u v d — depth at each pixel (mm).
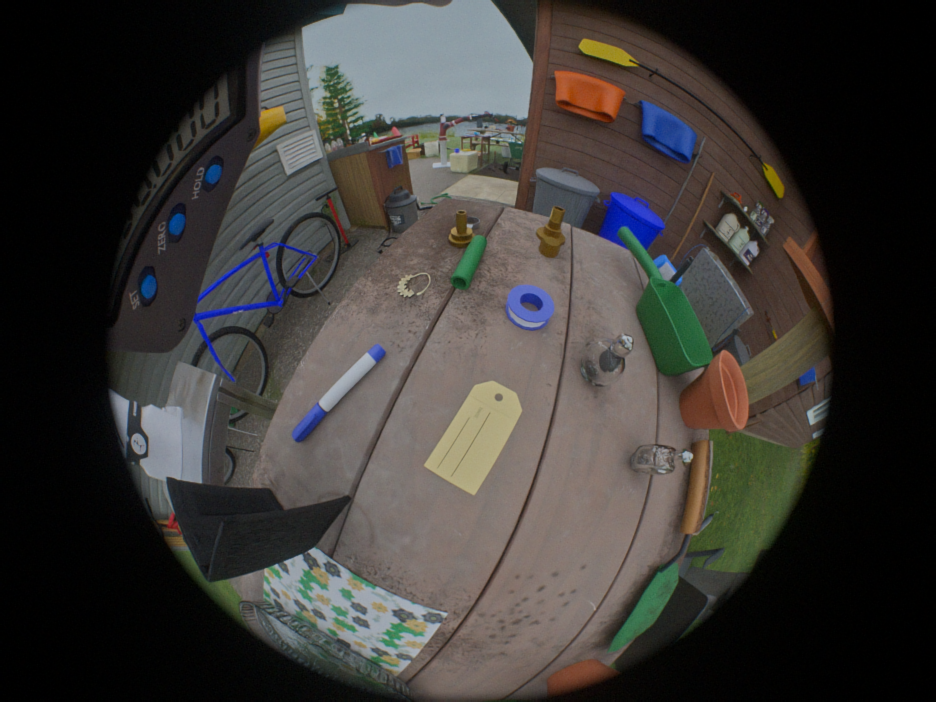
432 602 76
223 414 155
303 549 73
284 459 132
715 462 644
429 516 125
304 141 731
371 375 183
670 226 1069
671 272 230
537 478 141
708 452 102
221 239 558
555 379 184
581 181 989
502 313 220
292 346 1149
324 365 186
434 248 275
